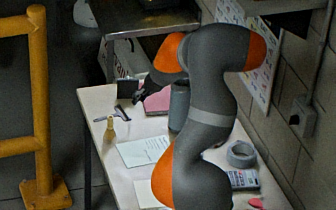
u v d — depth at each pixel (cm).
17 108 441.9
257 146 292.1
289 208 267.0
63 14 459.3
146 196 273.5
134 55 376.1
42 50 323.8
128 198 273.6
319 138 223.4
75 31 443.6
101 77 406.3
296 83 251.3
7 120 433.4
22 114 437.3
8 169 400.6
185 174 217.4
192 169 217.8
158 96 317.2
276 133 272.9
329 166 219.8
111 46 337.1
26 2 538.7
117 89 317.4
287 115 261.7
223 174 219.4
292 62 251.9
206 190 215.3
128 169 285.7
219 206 217.5
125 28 333.6
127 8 347.1
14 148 353.8
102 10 346.4
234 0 225.5
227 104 212.2
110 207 376.1
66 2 470.5
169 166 219.6
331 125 215.1
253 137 294.7
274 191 273.9
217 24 209.4
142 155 291.1
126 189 277.3
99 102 319.1
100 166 400.1
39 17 313.3
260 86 277.6
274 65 263.1
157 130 303.3
